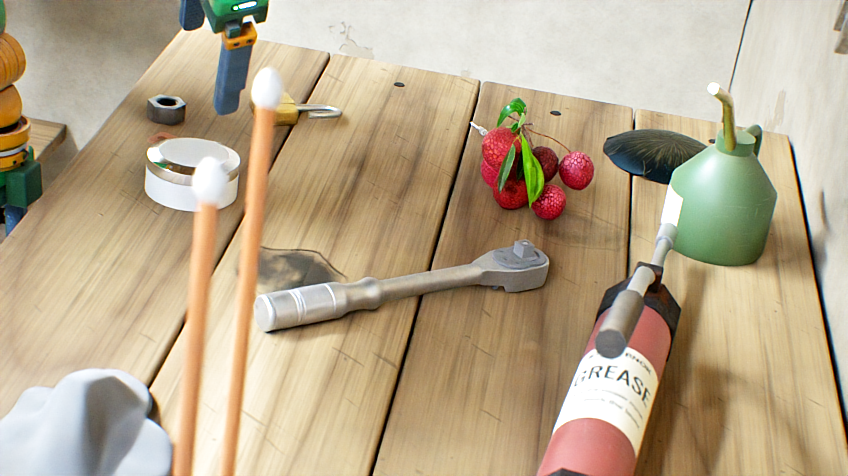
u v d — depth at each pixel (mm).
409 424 1106
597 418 1038
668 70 2334
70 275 1222
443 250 1347
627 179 1533
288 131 1528
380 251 1329
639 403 1078
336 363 1163
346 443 1075
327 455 1060
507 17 2334
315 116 1540
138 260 1258
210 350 1155
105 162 1405
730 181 1374
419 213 1403
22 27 2437
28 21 2431
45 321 1159
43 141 2419
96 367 1115
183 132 1484
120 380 1046
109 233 1290
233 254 1288
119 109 1509
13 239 1259
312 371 1149
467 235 1378
